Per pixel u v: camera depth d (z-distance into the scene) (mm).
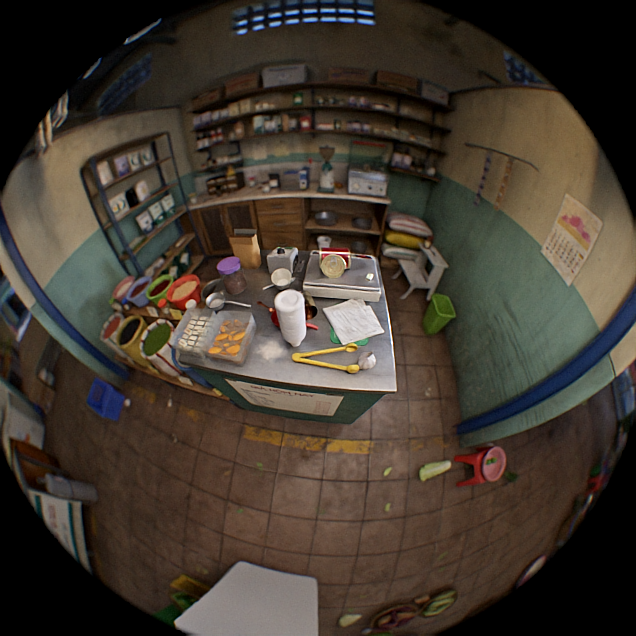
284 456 1074
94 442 813
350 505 848
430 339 1615
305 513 820
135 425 1065
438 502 755
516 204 599
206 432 1139
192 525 649
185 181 1799
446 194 1444
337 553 607
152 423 1111
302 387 625
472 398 1065
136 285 1157
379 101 1063
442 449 1012
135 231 1308
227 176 1788
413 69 583
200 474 932
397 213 1960
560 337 388
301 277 856
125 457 853
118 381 1212
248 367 591
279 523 766
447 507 708
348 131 1283
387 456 1045
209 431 1147
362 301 740
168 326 1048
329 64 745
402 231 1937
